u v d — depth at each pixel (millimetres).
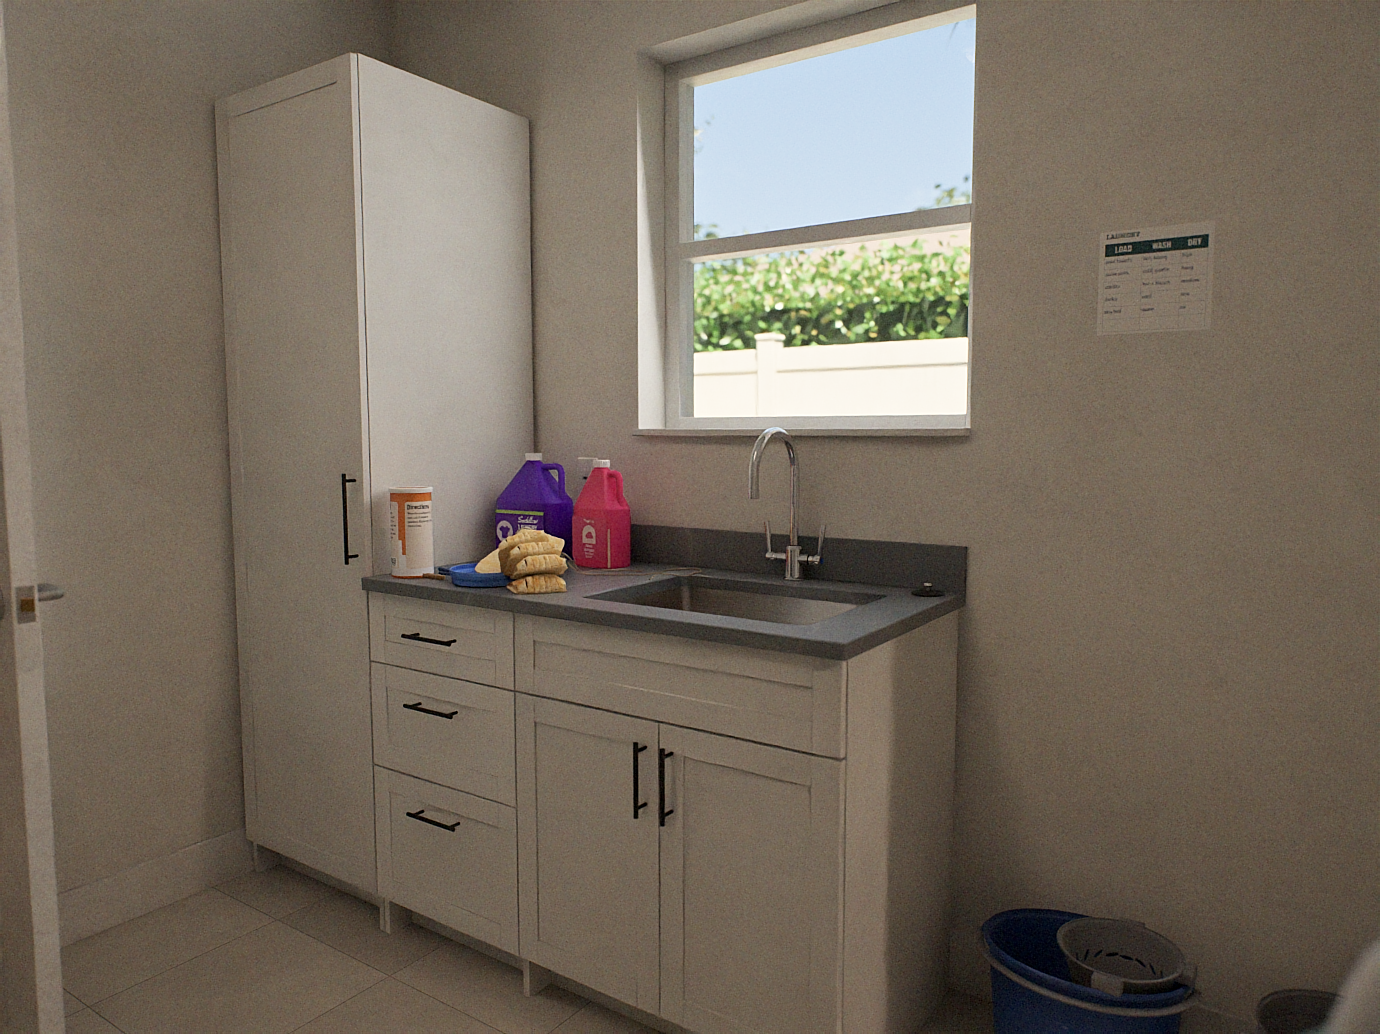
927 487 2102
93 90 2290
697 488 2452
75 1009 2066
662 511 2521
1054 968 1960
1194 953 1863
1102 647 1919
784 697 1661
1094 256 1874
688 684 1777
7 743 1459
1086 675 1940
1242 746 1790
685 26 2371
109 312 2344
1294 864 1756
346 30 2852
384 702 2289
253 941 2342
